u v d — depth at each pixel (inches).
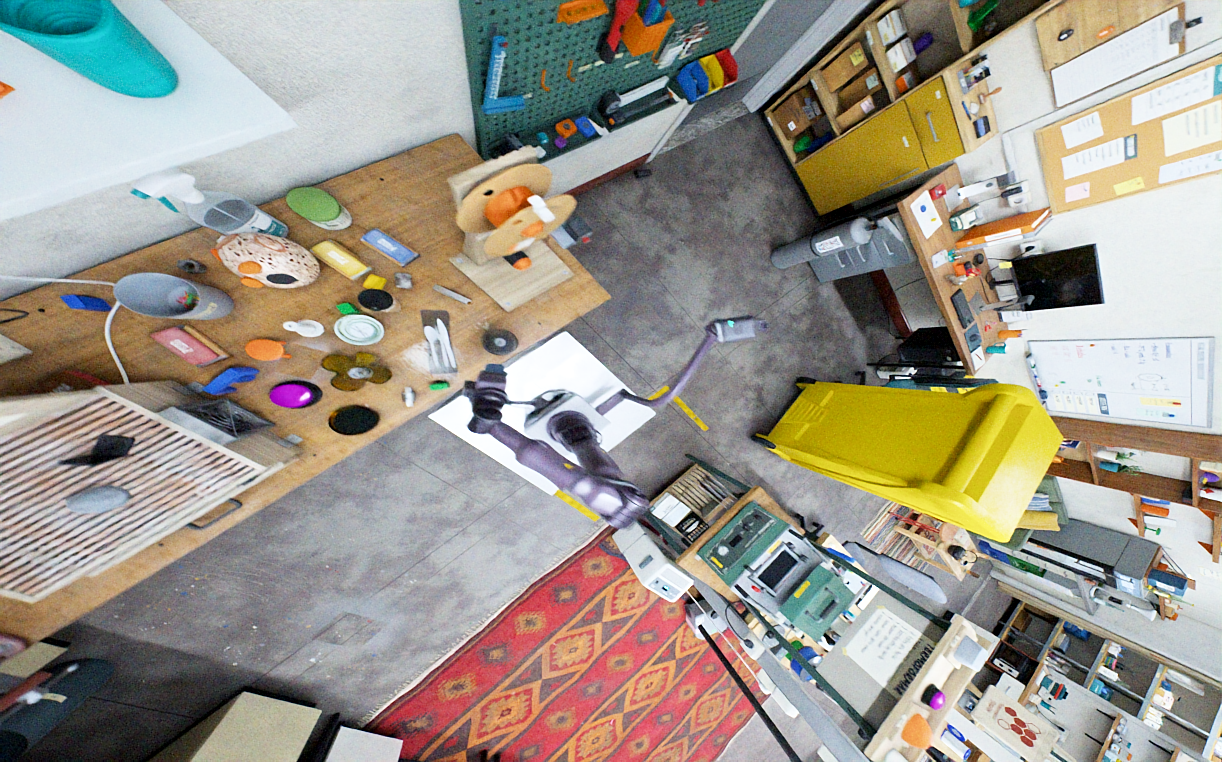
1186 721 147.68
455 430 37.31
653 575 66.45
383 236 28.84
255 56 18.08
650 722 97.21
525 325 35.82
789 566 57.29
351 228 28.91
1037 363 98.92
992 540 144.34
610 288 75.48
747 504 64.01
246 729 52.18
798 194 94.60
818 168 85.70
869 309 114.20
